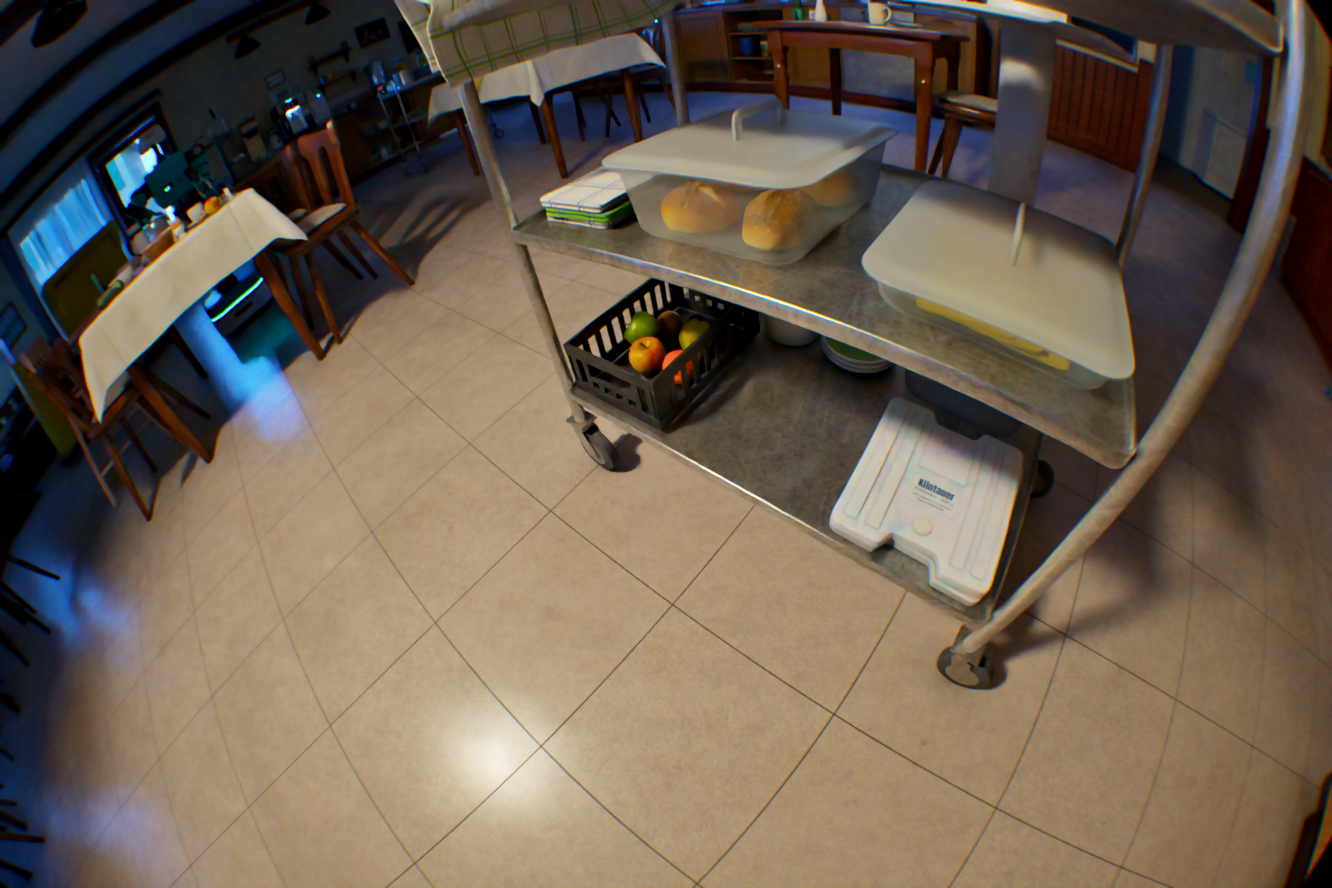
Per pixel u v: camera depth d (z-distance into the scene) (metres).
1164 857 0.229
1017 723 0.525
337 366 1.586
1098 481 0.748
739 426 0.758
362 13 3.729
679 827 0.555
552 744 0.668
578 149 2.961
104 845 0.366
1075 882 0.301
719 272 0.471
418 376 1.408
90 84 1.241
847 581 0.768
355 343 1.672
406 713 0.724
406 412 1.298
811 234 0.476
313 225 1.452
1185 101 1.902
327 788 0.620
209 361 2.114
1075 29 0.284
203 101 2.892
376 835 0.563
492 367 1.355
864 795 0.531
